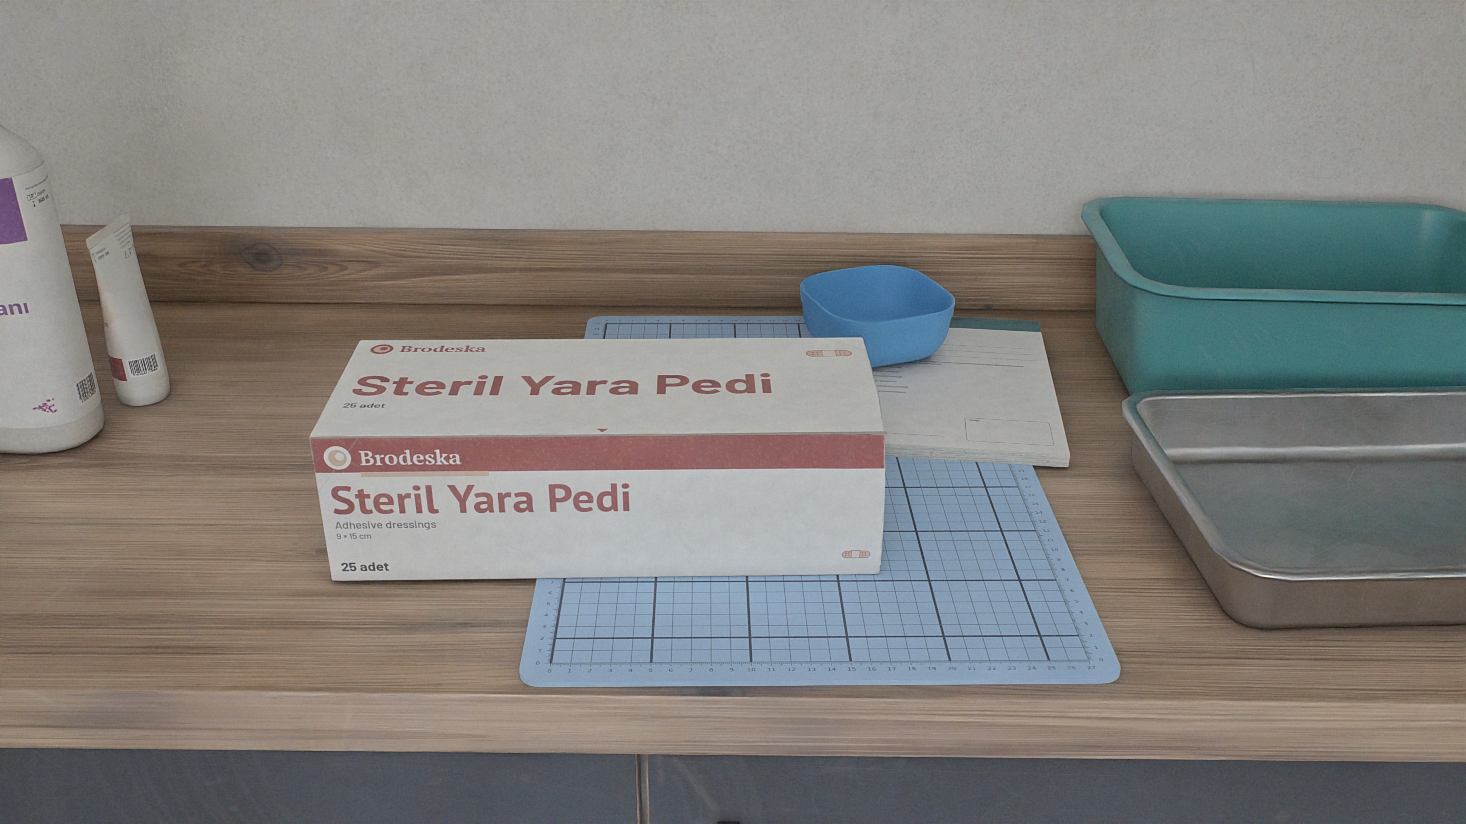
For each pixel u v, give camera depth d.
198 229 1.049
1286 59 0.996
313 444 0.681
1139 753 0.659
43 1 0.980
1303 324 0.866
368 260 1.054
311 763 0.680
